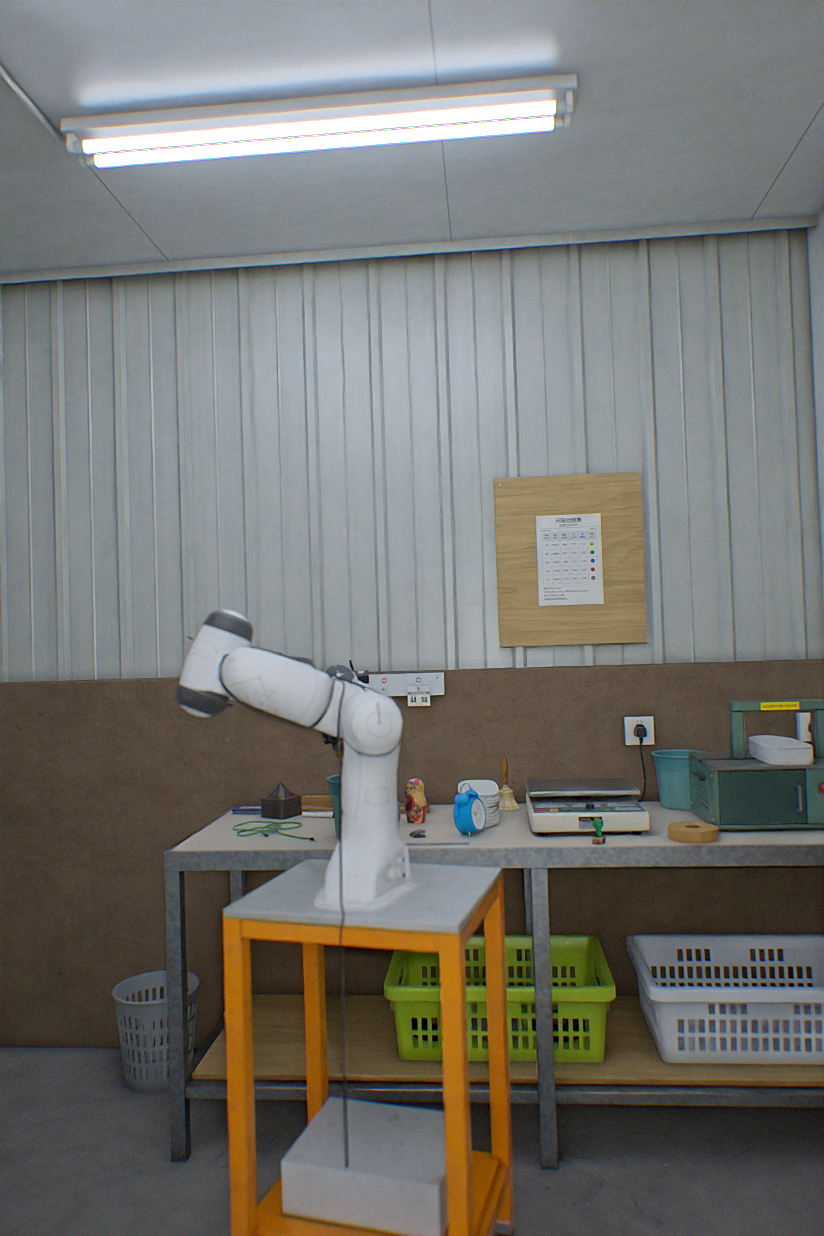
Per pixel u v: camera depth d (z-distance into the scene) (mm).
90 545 3072
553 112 2067
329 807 2731
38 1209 2059
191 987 2778
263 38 1894
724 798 2271
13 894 2922
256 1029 2529
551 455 2938
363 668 2977
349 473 2997
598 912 2752
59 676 3056
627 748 2756
